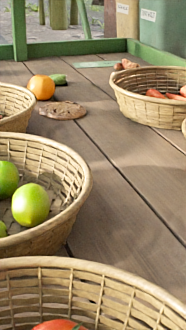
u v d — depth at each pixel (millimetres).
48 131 738
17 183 518
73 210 397
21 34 1204
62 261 328
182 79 925
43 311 336
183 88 893
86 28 1457
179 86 929
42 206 455
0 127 618
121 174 604
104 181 575
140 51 1276
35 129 746
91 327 331
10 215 490
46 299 335
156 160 636
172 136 722
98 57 1293
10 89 786
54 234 401
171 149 672
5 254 366
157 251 438
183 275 404
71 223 432
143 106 738
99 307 325
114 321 320
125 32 2934
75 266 326
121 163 625
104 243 450
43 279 332
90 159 637
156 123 747
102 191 550
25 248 379
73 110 804
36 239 380
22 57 1233
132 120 782
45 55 1293
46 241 396
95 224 482
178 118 725
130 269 412
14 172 515
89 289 327
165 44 2507
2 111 801
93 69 1152
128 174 594
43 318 337
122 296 318
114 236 462
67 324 285
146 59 1246
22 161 567
